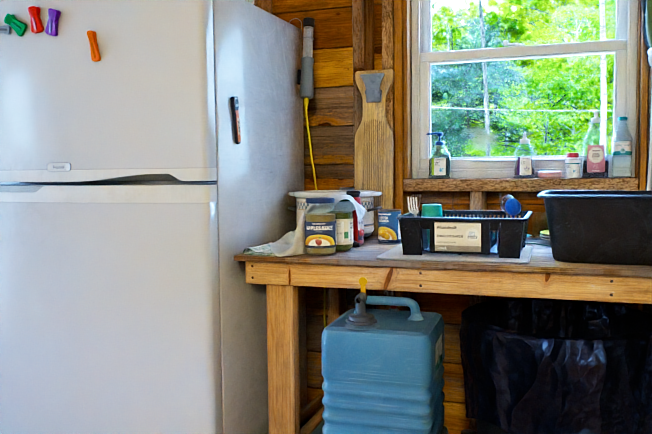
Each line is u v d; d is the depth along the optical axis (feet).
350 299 8.701
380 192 7.707
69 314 6.671
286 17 9.151
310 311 9.330
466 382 6.508
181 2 6.126
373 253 6.561
